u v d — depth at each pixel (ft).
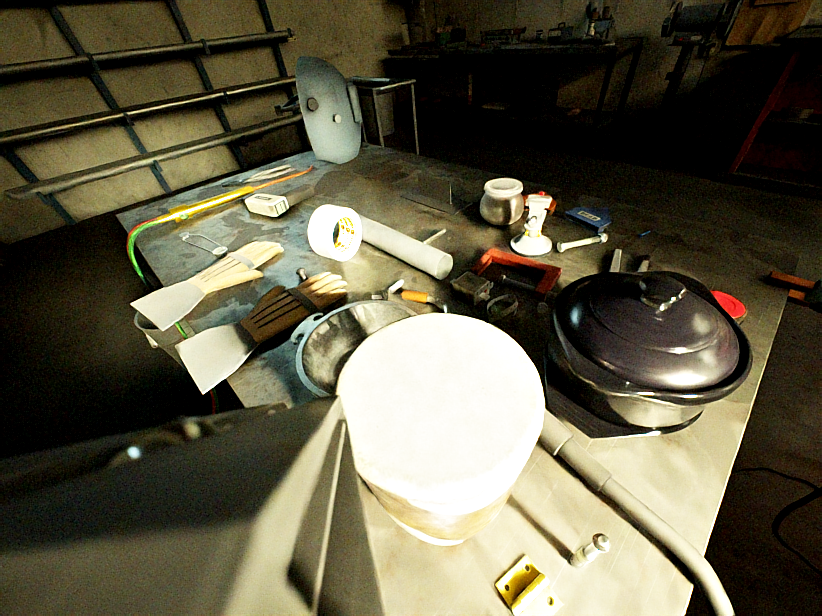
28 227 9.867
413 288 2.028
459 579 0.982
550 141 12.415
